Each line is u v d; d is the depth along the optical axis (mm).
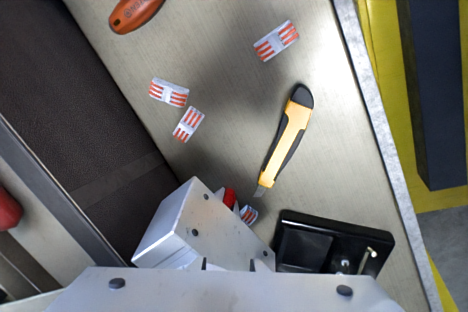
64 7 313
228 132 346
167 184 375
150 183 345
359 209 371
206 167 373
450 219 1312
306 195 372
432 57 734
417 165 966
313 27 284
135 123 357
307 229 372
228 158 363
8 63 235
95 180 274
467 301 1520
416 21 703
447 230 1340
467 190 996
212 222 282
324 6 274
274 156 337
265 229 406
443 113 792
